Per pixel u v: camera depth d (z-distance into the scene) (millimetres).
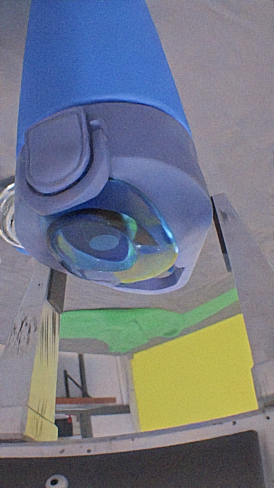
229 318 1195
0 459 85
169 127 128
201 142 470
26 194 110
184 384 1251
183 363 1277
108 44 140
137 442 86
